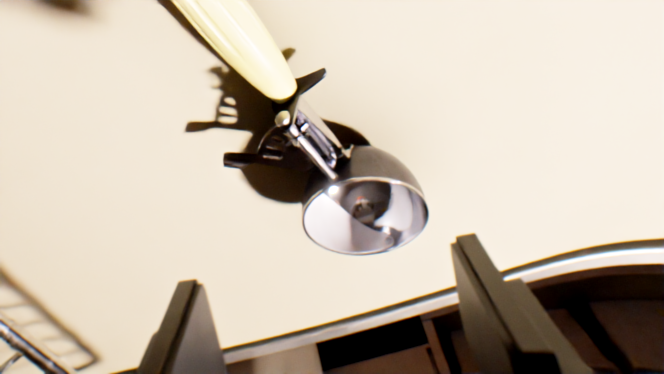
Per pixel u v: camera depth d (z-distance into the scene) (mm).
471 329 110
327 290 342
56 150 257
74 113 245
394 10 226
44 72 231
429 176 287
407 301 362
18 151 256
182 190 279
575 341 1664
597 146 286
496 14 231
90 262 309
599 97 265
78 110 244
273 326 364
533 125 272
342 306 355
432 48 239
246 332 366
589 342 1658
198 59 233
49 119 246
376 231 268
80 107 243
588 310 1726
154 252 307
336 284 339
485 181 293
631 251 337
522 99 260
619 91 264
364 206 277
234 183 279
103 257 307
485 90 255
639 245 339
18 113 243
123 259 309
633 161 295
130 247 303
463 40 238
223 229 299
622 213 322
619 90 263
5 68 229
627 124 278
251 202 288
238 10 197
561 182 301
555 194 307
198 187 278
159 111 248
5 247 298
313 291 341
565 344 90
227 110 251
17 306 333
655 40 246
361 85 248
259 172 275
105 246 301
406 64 243
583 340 1663
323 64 240
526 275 348
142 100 244
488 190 298
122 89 239
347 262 326
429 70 246
